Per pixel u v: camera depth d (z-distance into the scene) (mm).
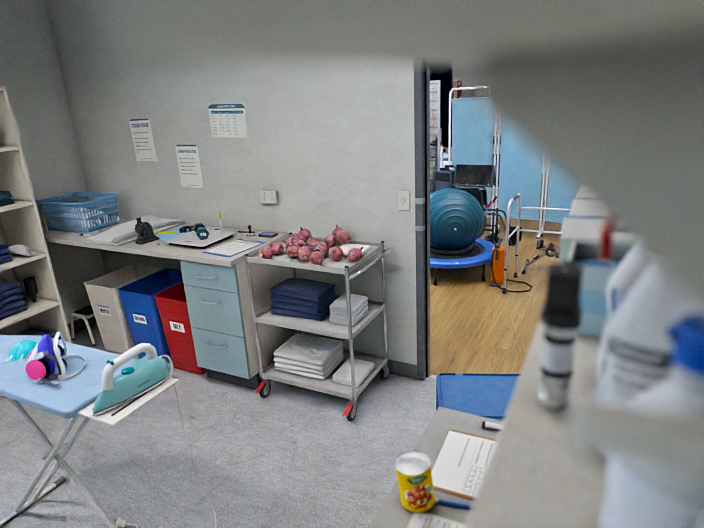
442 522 1105
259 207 3445
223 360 3224
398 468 1128
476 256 4846
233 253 3019
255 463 2634
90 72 3755
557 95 124
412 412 2972
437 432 1393
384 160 2932
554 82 123
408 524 1107
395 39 74
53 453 2022
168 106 3524
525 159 5720
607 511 295
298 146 3159
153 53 78
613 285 474
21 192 3391
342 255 2816
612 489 287
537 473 407
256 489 2462
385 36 68
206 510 2354
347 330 2860
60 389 1774
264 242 3206
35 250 3530
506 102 129
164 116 3569
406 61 153
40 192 3850
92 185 4141
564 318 445
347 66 2854
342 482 2476
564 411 479
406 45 87
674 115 115
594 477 399
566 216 5636
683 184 118
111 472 2626
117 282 3976
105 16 3524
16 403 2104
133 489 2504
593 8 51
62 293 4092
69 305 4156
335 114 2979
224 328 3127
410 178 2896
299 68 2990
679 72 112
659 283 362
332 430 2855
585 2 51
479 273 5034
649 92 115
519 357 3492
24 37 3633
